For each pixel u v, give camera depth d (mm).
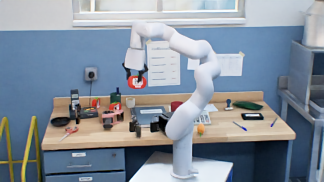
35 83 2981
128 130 2655
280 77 3132
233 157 3296
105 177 2593
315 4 2796
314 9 2780
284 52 3098
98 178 2591
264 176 3122
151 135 2587
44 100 3021
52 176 2557
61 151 2518
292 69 3026
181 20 2936
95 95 3048
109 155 2556
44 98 3017
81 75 2997
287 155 2697
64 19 2878
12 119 3037
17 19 2849
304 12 2869
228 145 3263
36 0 2827
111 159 2564
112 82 3033
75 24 2870
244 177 3354
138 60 2347
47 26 2880
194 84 3098
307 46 2842
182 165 2325
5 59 2915
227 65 3082
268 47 3075
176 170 2345
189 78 3082
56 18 2871
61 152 2520
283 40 3072
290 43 3083
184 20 2937
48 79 2982
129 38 2957
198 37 3004
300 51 2891
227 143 3257
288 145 2678
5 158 3114
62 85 3004
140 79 2389
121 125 2728
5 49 2896
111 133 2613
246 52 3070
